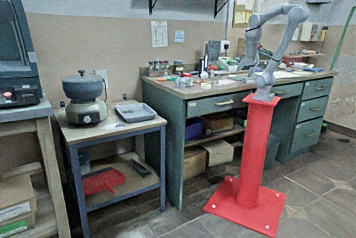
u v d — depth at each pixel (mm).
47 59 1357
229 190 1745
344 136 2718
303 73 1894
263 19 1256
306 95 1903
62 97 1463
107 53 1522
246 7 1990
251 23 1290
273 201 1649
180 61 1681
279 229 1439
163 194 1497
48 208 1213
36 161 1500
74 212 1523
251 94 1453
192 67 1870
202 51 1909
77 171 1145
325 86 1971
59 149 1553
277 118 2079
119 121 1296
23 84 884
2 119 808
